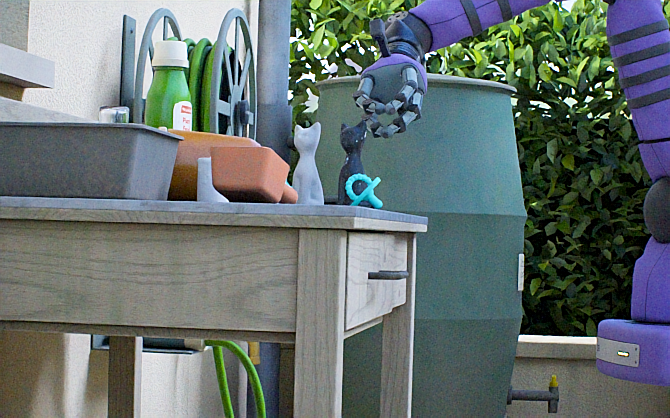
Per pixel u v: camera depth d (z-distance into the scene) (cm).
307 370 173.7
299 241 174.1
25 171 182.8
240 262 175.9
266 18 407.5
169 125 255.8
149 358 320.4
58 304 178.7
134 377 264.0
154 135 190.0
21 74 225.9
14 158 182.8
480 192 377.1
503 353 384.0
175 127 256.4
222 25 283.0
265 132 405.4
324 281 173.6
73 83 265.8
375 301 204.2
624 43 242.3
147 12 311.5
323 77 478.7
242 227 176.0
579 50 476.3
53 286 178.8
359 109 380.5
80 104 270.1
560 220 463.5
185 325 176.6
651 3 241.6
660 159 243.6
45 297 178.9
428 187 373.2
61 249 178.8
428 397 374.3
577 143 479.9
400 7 487.5
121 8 293.1
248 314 175.7
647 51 241.2
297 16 482.2
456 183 374.6
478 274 376.3
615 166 461.6
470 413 378.8
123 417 264.0
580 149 459.5
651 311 241.9
